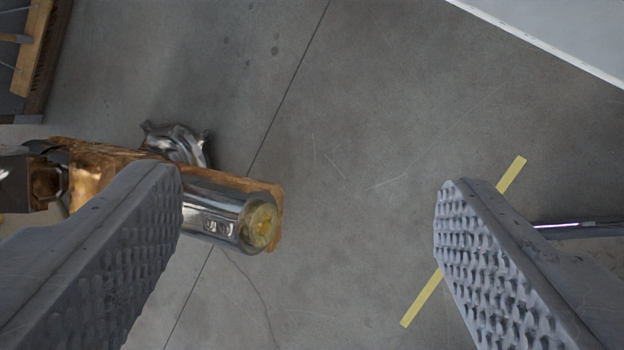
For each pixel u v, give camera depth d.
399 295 1.428
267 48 1.538
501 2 0.380
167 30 1.727
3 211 1.421
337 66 1.431
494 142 1.248
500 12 0.382
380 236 1.433
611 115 1.120
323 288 1.550
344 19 1.402
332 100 1.452
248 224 1.170
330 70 1.443
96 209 0.089
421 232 1.371
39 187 1.459
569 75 1.150
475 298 0.097
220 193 1.221
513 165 1.233
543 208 1.213
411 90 1.334
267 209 1.217
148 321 1.967
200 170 1.386
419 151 1.345
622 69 0.349
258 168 1.613
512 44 1.200
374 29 1.363
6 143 2.283
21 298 0.063
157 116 1.803
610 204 1.143
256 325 1.701
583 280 0.076
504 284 0.085
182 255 1.831
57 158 1.580
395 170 1.385
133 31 1.807
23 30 1.847
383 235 1.428
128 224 0.090
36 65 1.856
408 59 1.328
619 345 0.062
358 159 1.436
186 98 1.725
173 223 0.122
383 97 1.375
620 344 0.062
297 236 1.573
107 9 1.857
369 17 1.366
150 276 0.105
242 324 1.731
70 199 1.400
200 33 1.659
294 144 1.535
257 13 1.540
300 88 1.500
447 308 1.363
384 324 1.463
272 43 1.527
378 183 1.415
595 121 1.137
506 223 0.095
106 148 1.650
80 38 1.949
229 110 1.641
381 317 1.465
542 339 0.071
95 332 0.078
